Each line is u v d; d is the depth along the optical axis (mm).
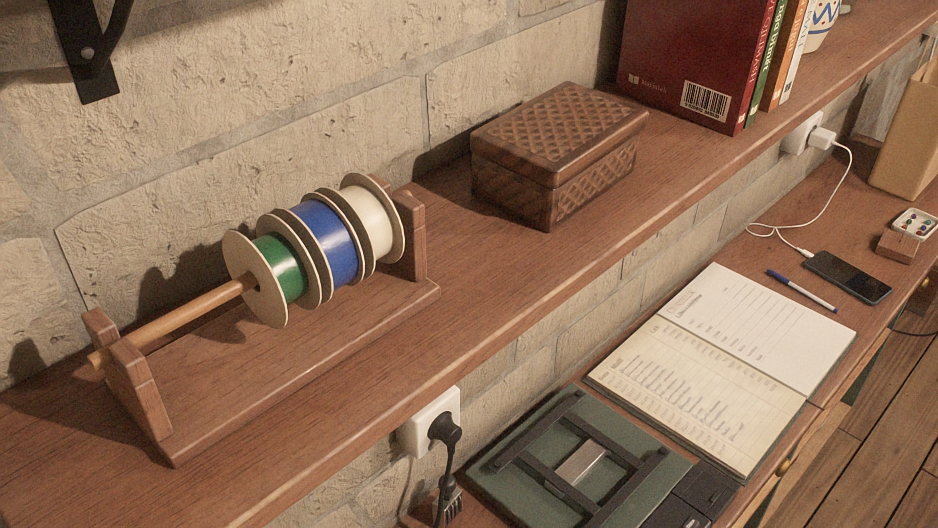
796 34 768
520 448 1039
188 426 457
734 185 1357
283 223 472
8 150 426
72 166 458
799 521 2016
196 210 537
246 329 523
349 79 588
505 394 1058
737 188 1377
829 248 1482
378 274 572
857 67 911
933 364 2478
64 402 485
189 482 439
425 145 691
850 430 2260
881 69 1750
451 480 944
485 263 603
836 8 896
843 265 1426
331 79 574
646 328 1278
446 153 715
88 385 497
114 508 425
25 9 398
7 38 398
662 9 758
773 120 799
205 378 487
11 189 437
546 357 1103
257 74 523
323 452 458
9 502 426
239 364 497
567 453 1055
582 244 624
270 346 511
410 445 875
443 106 681
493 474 1026
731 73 736
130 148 480
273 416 479
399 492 963
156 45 461
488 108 729
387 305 545
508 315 556
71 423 472
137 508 425
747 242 1494
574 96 691
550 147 618
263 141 552
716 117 771
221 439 463
